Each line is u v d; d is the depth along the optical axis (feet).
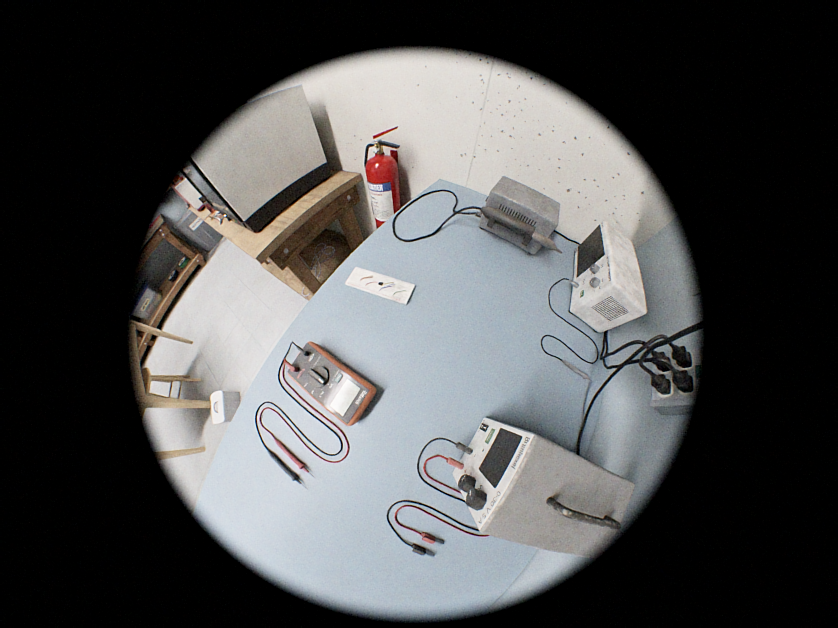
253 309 4.382
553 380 1.091
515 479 0.460
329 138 1.884
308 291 3.497
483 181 1.691
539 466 0.468
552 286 1.335
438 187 1.825
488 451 0.712
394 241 1.481
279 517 0.742
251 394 1.029
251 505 0.743
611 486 0.403
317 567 0.623
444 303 1.276
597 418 0.979
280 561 0.599
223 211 1.626
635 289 0.786
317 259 4.097
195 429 3.062
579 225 1.429
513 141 1.127
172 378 2.670
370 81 0.988
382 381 1.094
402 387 1.084
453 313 1.251
